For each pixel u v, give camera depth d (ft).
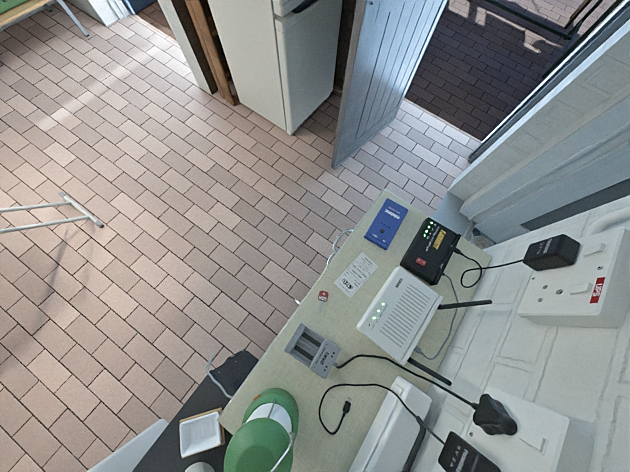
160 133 5.657
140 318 4.387
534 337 1.246
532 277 1.362
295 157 5.688
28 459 3.686
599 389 0.885
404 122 6.236
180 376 4.141
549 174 3.711
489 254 2.093
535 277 1.342
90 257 4.670
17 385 3.964
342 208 5.345
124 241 4.808
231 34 4.345
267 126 5.919
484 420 0.996
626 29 2.582
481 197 4.803
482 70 7.029
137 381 4.080
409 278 1.870
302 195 5.384
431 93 6.618
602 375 0.902
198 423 2.347
